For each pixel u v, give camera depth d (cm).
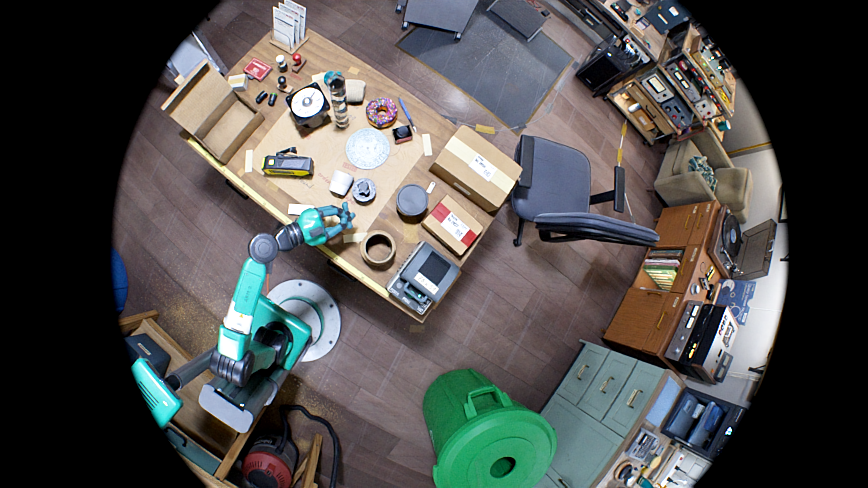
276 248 65.7
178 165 148.2
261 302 109.1
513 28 204.0
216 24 150.0
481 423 119.9
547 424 127.8
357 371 176.3
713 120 180.6
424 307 90.8
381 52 181.3
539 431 123.9
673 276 189.4
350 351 175.6
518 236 192.6
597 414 153.5
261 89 86.8
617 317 203.8
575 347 213.1
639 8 150.0
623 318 197.8
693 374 141.2
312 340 157.1
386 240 97.4
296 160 83.3
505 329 199.4
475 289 194.7
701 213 179.4
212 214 155.4
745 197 166.3
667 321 161.3
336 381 172.9
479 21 198.9
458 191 102.7
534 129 206.9
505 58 203.1
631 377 150.4
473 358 193.9
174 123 146.1
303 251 170.0
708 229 167.2
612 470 119.4
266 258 64.1
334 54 93.0
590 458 135.8
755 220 169.2
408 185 90.7
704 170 193.3
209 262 154.7
